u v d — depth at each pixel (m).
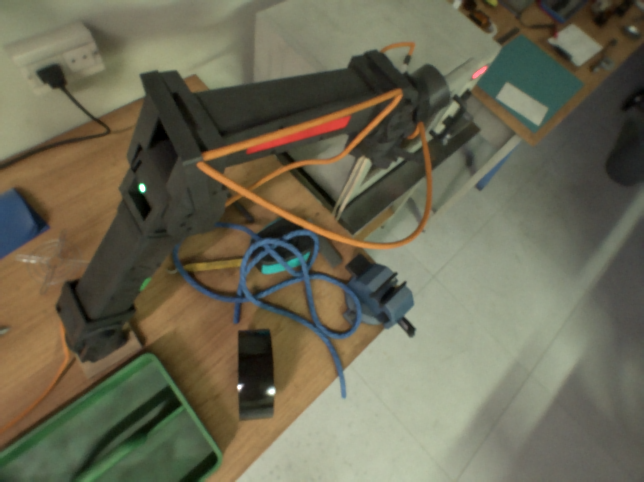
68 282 0.434
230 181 0.259
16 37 0.537
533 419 1.537
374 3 0.798
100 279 0.397
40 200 0.642
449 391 1.515
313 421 1.372
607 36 1.406
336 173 0.838
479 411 1.506
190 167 0.253
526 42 1.284
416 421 1.443
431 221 1.707
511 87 1.169
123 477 0.511
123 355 0.560
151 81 0.273
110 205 0.663
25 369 0.541
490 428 1.488
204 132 0.267
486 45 0.817
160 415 0.548
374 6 0.794
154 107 0.286
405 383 1.493
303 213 0.733
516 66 1.219
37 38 0.549
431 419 1.457
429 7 0.831
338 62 0.705
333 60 0.704
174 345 0.592
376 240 1.729
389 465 1.363
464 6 1.288
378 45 0.746
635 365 1.734
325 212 0.744
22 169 0.658
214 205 0.328
